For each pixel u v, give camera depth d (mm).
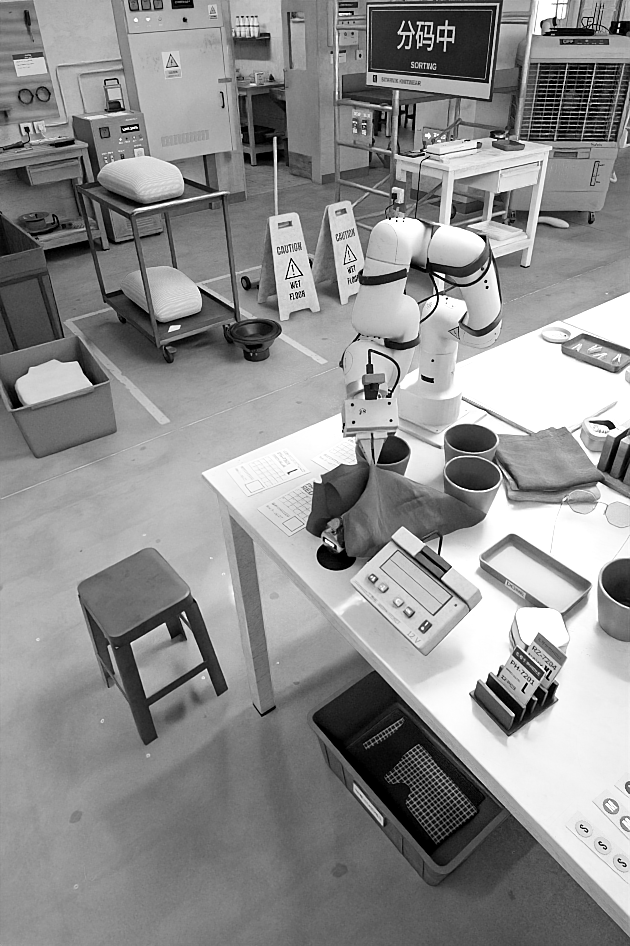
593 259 4765
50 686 1938
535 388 1513
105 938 1396
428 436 1370
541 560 1073
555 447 1275
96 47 4933
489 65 892
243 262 4924
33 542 2461
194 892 1471
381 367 1135
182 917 1429
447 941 1374
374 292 1072
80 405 2859
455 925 1398
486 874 1481
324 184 6848
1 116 4778
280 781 1683
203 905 1448
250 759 1735
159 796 1658
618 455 1206
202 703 1879
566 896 1434
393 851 1532
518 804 762
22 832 1588
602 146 5022
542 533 1136
